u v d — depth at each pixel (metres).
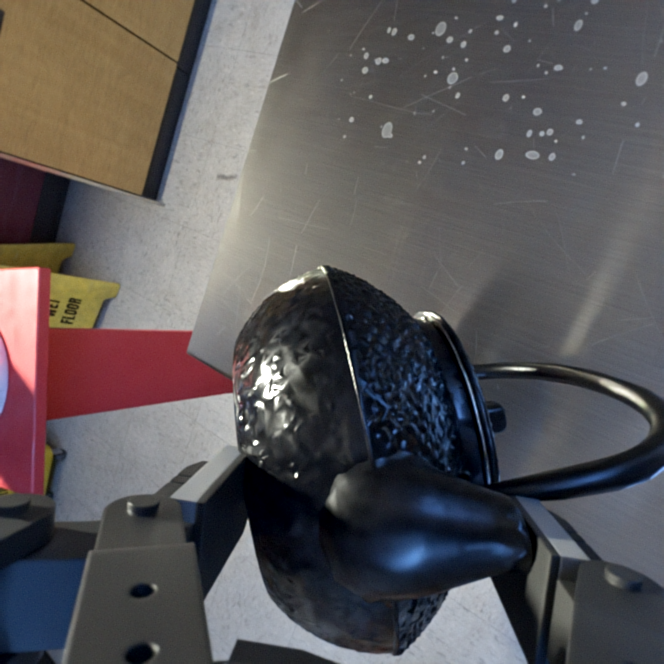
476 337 0.268
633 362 0.232
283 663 0.051
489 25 0.267
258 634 1.482
